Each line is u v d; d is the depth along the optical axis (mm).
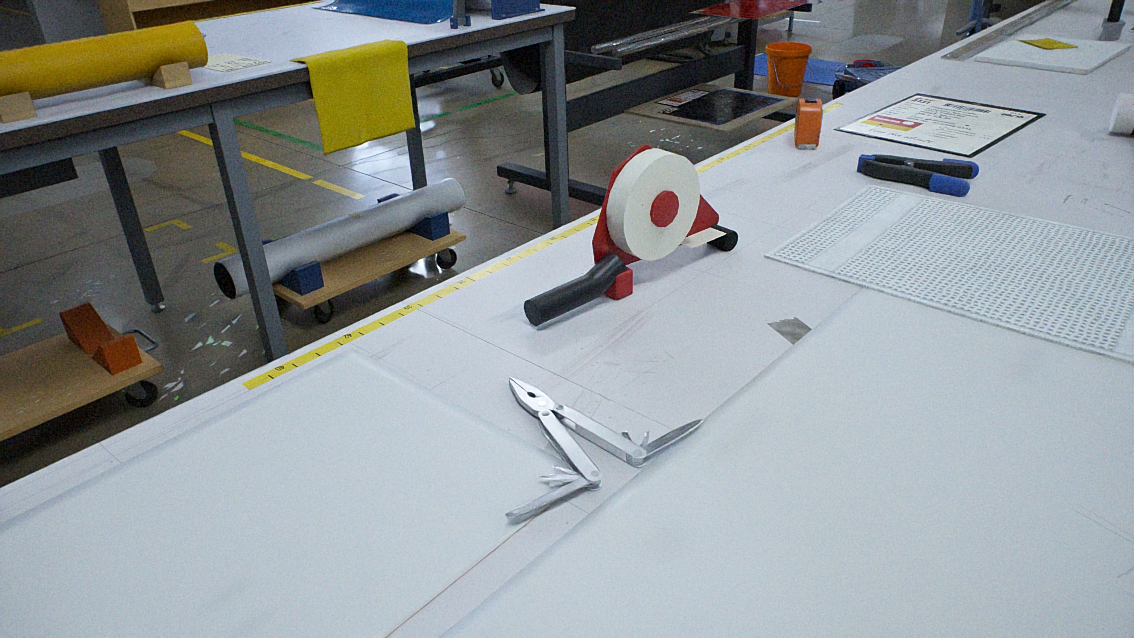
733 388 719
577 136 4280
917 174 1121
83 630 510
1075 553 539
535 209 3406
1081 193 1088
